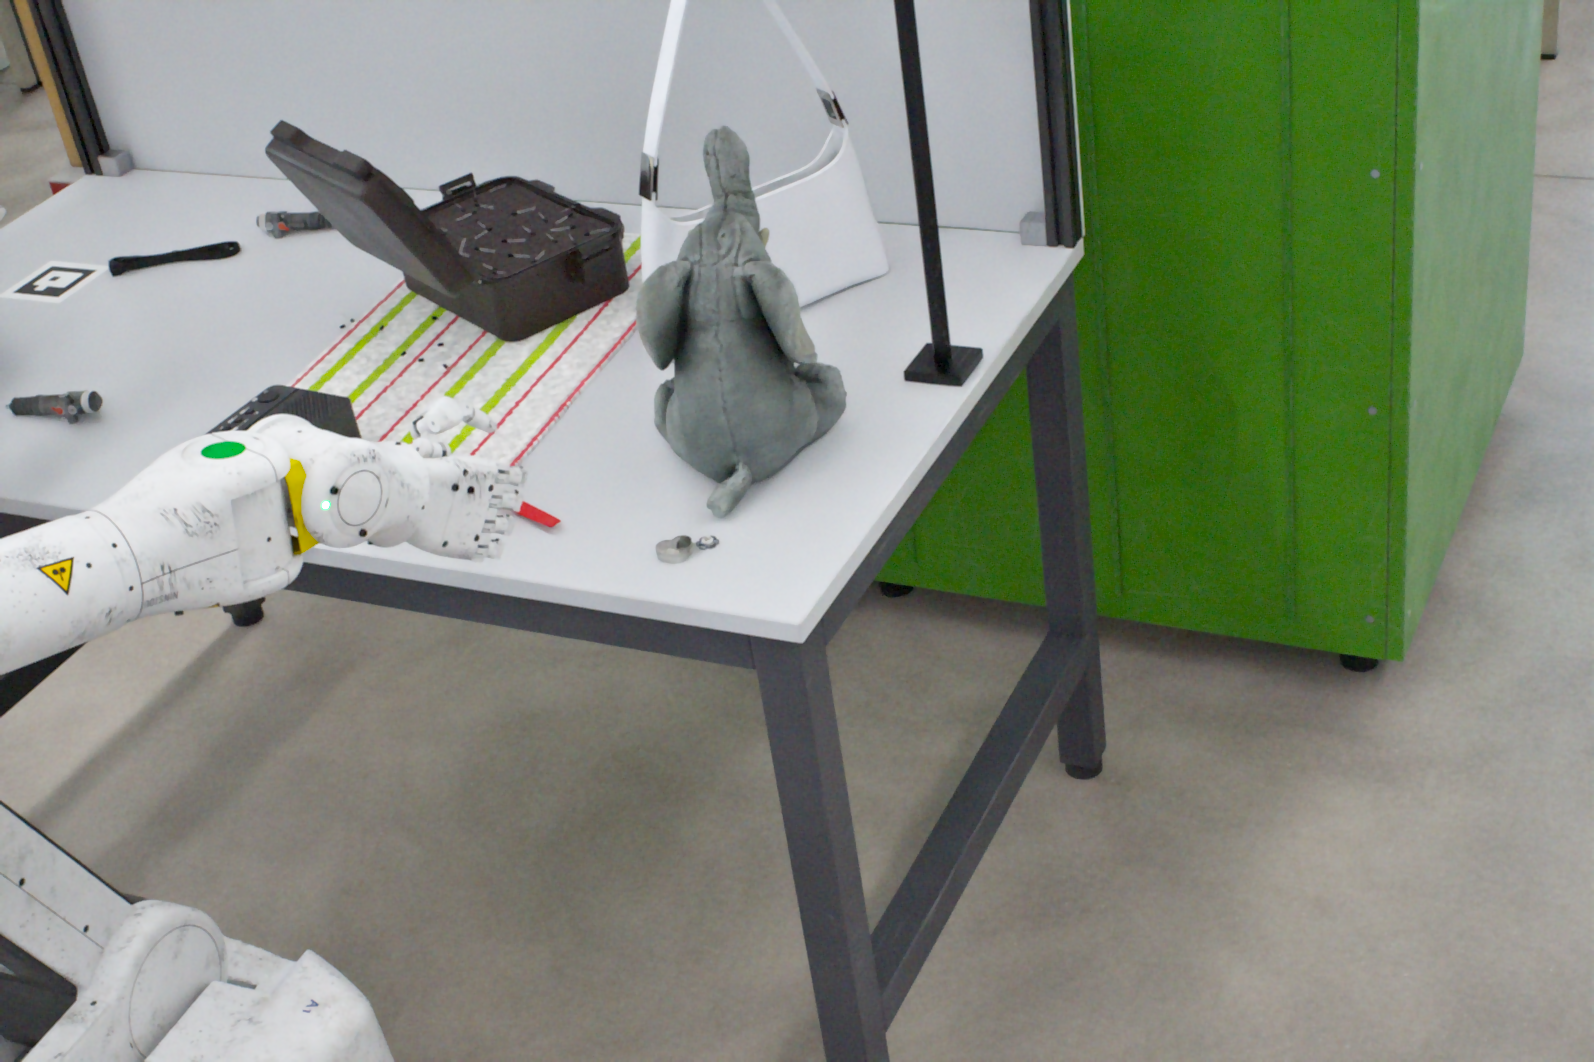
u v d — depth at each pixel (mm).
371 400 2187
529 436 2081
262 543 1452
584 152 2511
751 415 1907
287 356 2307
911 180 2344
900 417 2025
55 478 2145
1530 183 3062
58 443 2208
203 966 1998
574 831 2695
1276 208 2398
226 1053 1910
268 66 2643
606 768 2792
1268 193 2392
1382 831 2501
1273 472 2589
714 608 1799
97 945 1913
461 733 2898
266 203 2676
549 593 1871
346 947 2570
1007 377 2167
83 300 2501
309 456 1481
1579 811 2486
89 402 2232
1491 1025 2236
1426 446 2596
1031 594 2858
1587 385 3257
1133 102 2403
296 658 3101
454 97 2547
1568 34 4393
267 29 2611
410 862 2686
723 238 1905
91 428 2226
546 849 2673
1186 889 2464
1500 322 2988
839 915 1960
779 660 1812
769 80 2351
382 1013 2468
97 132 2814
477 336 2277
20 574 1329
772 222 2184
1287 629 2708
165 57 2706
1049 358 2328
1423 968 2315
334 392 2213
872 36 2267
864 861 2576
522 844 2687
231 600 1445
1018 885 2506
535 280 2233
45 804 2888
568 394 2142
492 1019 2437
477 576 1898
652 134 2085
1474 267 2730
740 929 2506
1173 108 2386
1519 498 3031
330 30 2570
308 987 1967
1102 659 2847
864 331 2179
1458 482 2851
